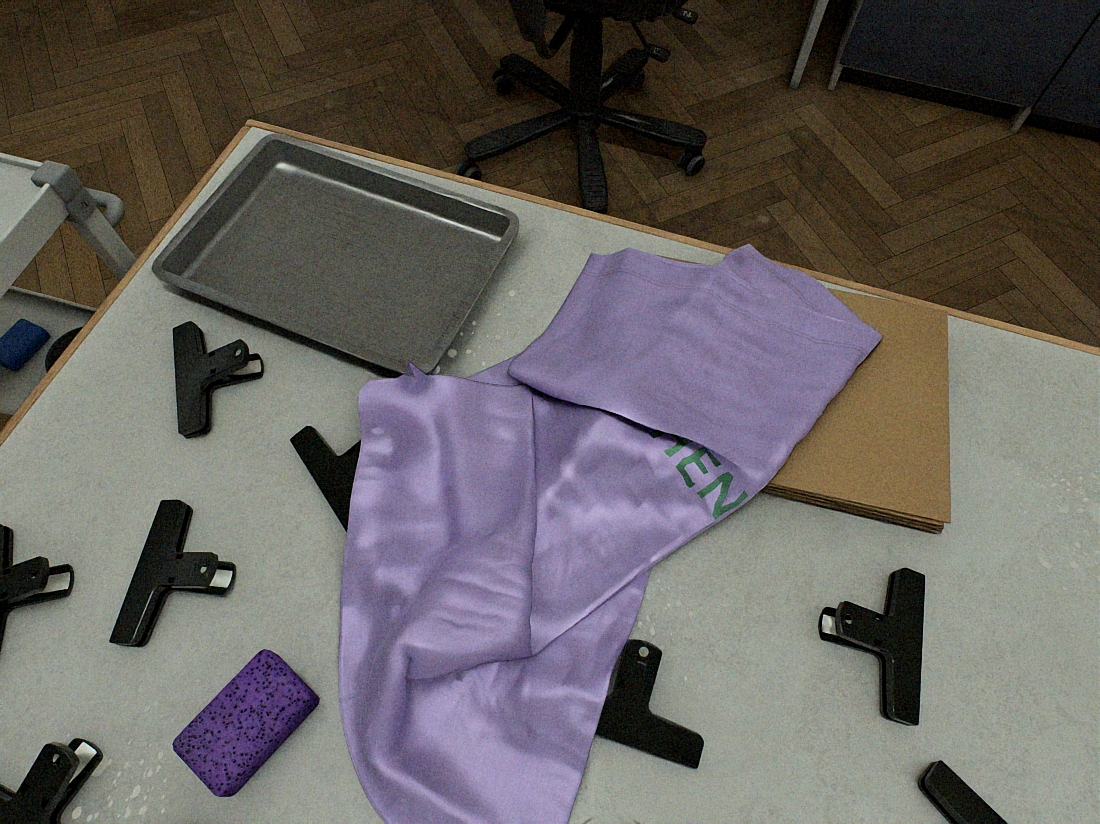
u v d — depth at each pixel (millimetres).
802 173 1963
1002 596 568
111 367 657
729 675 539
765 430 594
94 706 524
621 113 1883
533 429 618
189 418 617
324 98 2083
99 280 1771
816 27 1953
